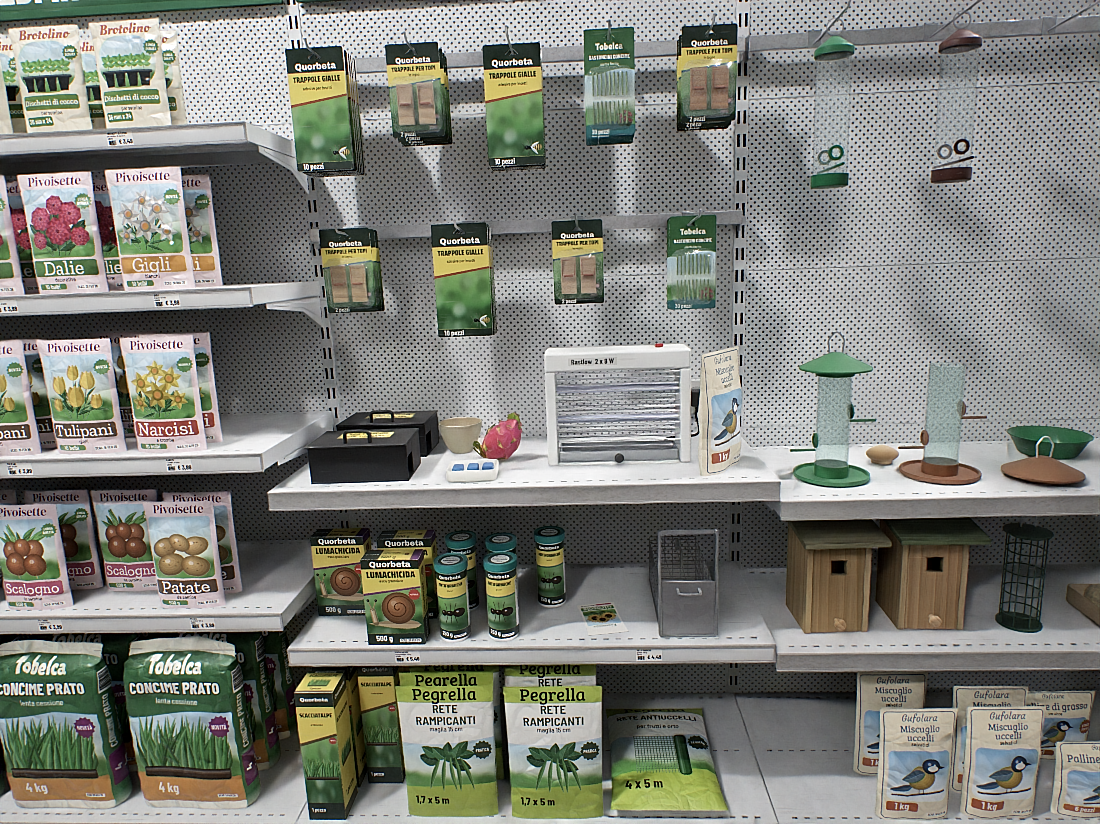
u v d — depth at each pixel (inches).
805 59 62.09
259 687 64.24
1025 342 65.97
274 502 55.94
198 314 69.48
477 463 58.04
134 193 54.23
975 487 55.07
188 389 55.54
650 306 67.08
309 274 68.13
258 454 55.09
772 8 61.41
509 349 68.60
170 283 55.32
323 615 63.77
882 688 60.76
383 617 57.91
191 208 58.90
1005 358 66.36
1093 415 67.00
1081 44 61.95
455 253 60.36
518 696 56.81
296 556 69.26
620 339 67.85
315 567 62.86
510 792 61.78
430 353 69.08
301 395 70.64
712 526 71.15
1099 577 66.86
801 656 56.20
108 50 54.52
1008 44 61.03
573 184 66.51
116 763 61.51
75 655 60.33
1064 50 60.90
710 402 54.25
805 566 58.27
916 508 53.36
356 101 60.63
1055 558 69.99
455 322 61.54
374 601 57.66
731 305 66.67
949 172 55.57
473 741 57.75
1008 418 67.47
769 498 53.73
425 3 64.01
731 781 62.02
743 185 65.71
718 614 61.25
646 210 65.34
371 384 70.01
